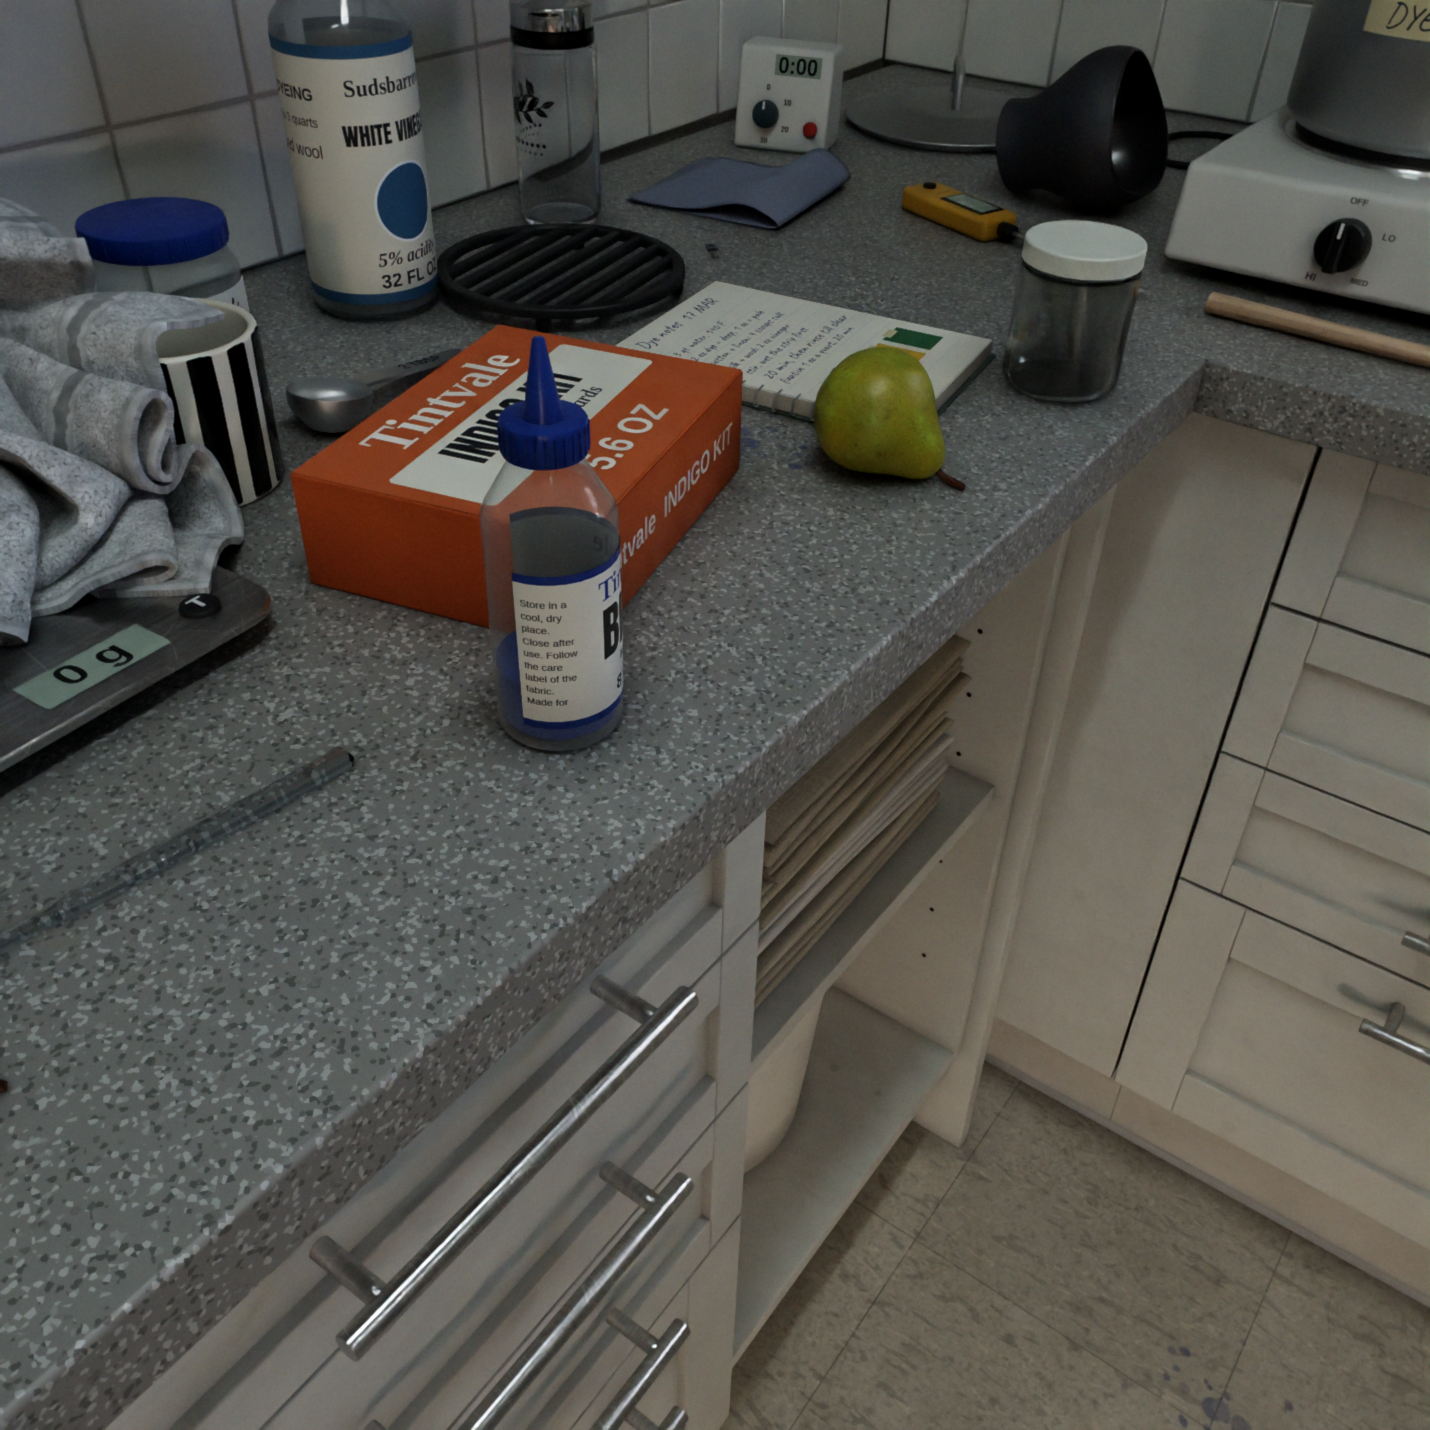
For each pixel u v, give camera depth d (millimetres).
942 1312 1324
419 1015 450
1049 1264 1367
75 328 659
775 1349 1290
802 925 968
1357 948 1114
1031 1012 1385
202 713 576
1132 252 795
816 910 980
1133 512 1041
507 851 513
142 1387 388
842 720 626
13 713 544
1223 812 1126
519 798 538
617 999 599
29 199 848
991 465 778
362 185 865
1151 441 873
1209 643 1057
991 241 1094
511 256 983
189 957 468
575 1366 794
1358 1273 1370
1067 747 1190
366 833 519
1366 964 1117
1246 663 1054
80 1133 412
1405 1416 1261
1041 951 1333
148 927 479
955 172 1244
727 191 1129
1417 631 957
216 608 605
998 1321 1318
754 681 604
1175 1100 1325
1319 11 996
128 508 640
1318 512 956
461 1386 657
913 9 1540
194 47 897
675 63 1289
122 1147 408
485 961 469
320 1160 416
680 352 866
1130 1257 1375
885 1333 1305
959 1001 1320
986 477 766
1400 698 996
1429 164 972
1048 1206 1418
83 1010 449
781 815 883
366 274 899
